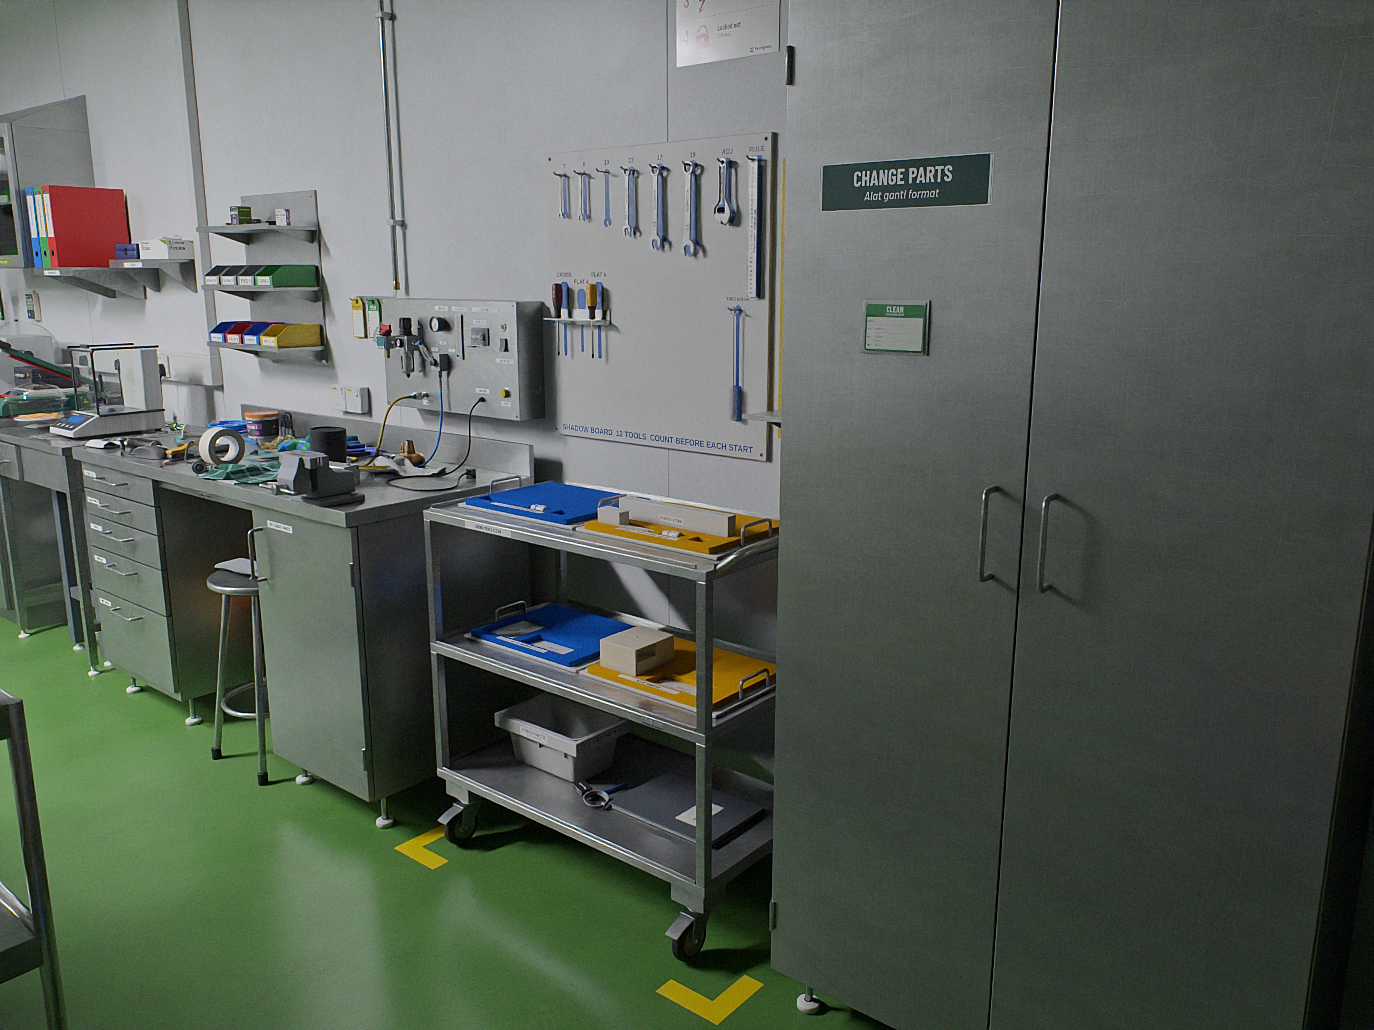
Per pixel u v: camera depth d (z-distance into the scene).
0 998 2.189
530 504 2.581
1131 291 1.481
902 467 1.751
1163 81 1.413
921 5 1.604
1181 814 1.555
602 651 2.462
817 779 1.967
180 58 3.952
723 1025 2.110
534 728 2.693
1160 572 1.518
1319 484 1.374
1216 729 1.505
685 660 2.505
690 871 2.286
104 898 2.539
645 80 2.657
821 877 1.998
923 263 1.669
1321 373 1.353
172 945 2.362
